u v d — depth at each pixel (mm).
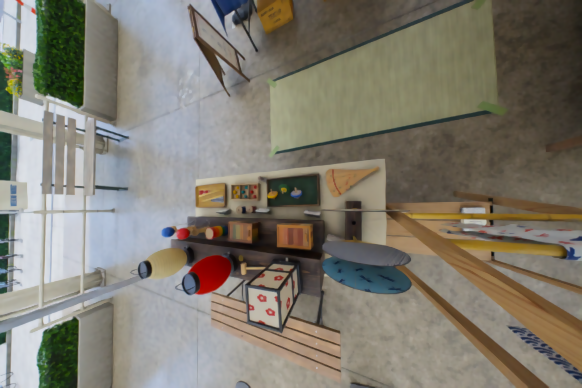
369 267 426
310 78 1444
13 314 2337
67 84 2573
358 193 645
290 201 763
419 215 613
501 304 223
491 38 967
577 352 152
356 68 1283
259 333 1155
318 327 978
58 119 2372
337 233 677
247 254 633
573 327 156
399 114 1156
